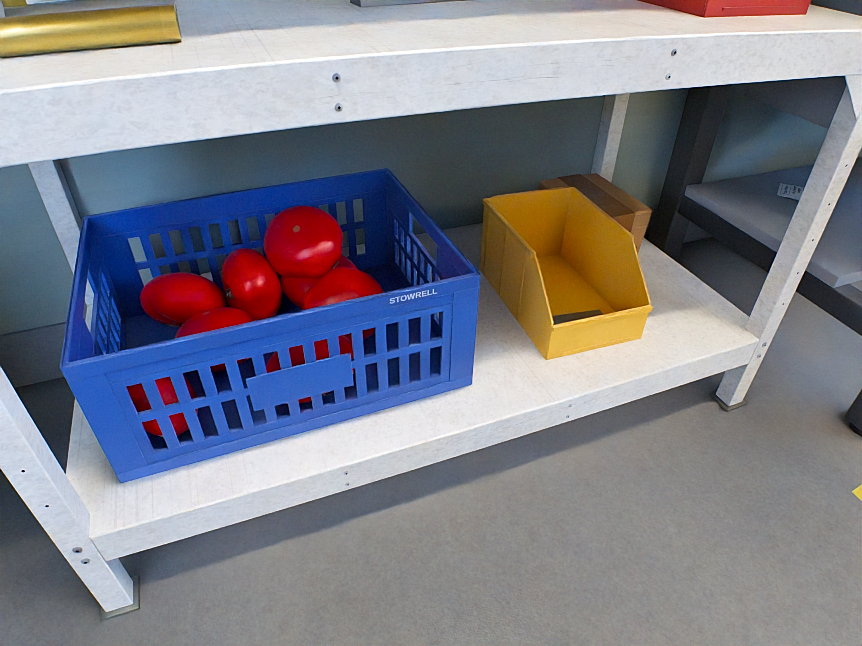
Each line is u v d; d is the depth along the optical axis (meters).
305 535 0.703
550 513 0.735
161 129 0.359
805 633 0.613
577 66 0.443
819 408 0.890
